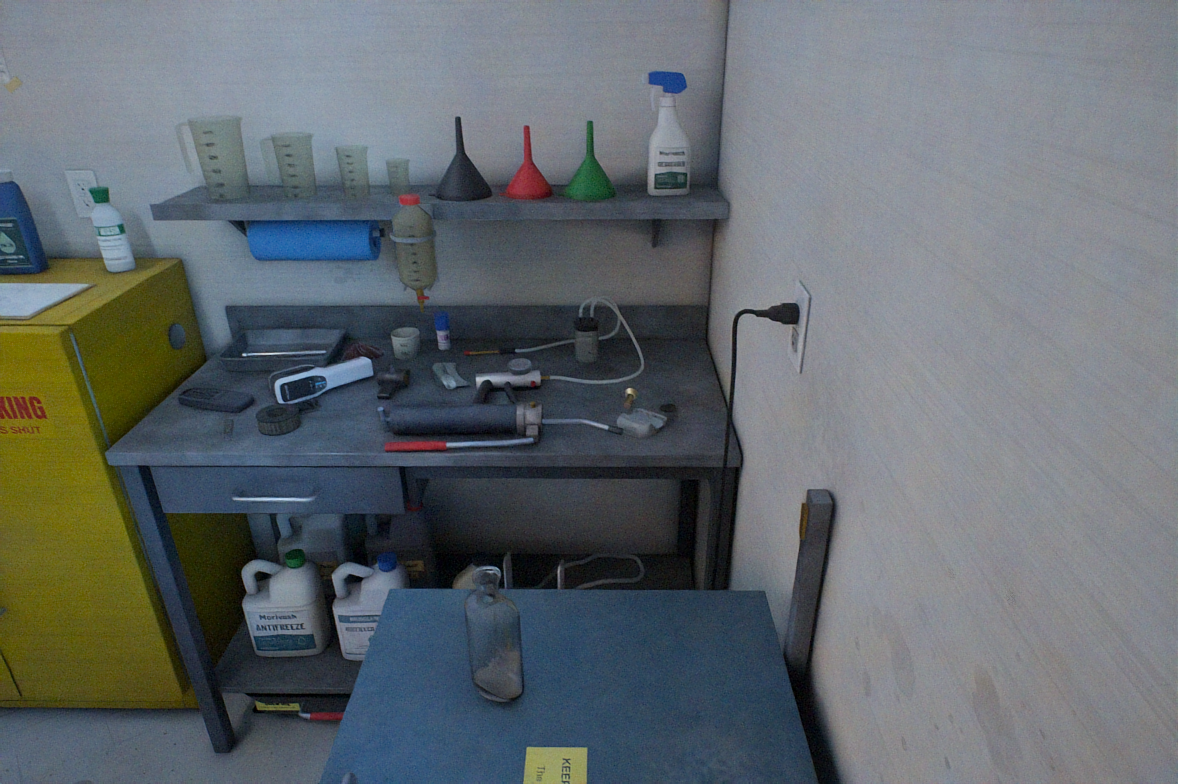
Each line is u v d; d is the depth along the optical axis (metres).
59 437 1.614
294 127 1.803
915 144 0.677
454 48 1.721
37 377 1.551
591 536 2.328
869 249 0.794
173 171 1.854
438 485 2.252
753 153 1.403
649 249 1.923
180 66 1.747
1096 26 0.429
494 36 1.709
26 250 1.805
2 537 1.736
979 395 0.562
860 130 0.822
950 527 0.609
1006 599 0.524
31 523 1.717
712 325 1.922
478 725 0.915
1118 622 0.411
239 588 2.257
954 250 0.602
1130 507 0.402
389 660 1.008
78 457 1.636
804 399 1.048
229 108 1.787
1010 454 0.519
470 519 2.306
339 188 1.824
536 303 1.992
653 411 1.652
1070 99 0.453
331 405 1.687
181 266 1.945
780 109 1.191
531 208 1.654
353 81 1.756
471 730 0.909
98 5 1.693
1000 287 0.533
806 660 1.009
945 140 0.618
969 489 0.577
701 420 1.614
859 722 0.823
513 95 1.764
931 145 0.645
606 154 1.820
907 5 0.695
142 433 1.581
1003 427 0.529
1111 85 0.417
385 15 1.693
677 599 1.108
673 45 1.712
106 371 1.651
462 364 1.877
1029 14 0.497
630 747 0.887
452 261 1.945
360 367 1.760
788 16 1.140
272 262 1.953
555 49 1.719
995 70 0.540
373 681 0.976
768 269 1.276
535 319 1.995
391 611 1.090
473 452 1.504
